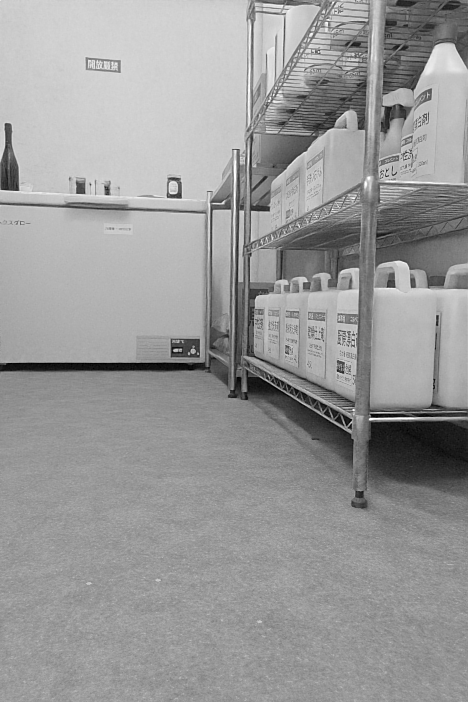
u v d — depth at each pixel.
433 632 0.653
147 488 1.134
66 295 2.957
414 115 1.116
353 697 0.544
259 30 3.648
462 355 1.098
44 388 2.411
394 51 1.462
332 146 1.470
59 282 2.946
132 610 0.687
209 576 0.774
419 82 1.093
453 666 0.594
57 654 0.602
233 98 3.660
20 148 3.497
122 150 3.586
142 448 1.443
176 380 2.718
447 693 0.553
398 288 1.075
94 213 2.943
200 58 3.609
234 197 2.171
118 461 1.323
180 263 3.030
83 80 3.518
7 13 3.425
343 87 1.690
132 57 3.548
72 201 2.886
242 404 2.095
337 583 0.761
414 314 1.076
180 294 3.044
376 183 0.991
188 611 0.687
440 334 1.115
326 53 1.602
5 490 1.113
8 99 3.465
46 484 1.152
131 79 3.558
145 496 1.087
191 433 1.616
